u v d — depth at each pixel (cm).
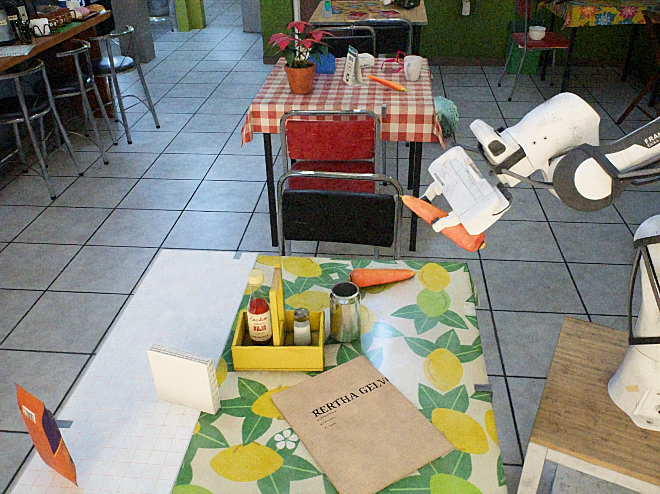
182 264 155.2
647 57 518.5
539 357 232.3
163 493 97.6
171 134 441.1
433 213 107.3
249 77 562.2
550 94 503.5
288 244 262.5
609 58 565.8
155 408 113.2
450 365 121.8
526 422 205.1
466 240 104.6
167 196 355.5
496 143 98.5
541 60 572.6
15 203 351.4
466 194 103.0
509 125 444.1
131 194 358.6
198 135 438.4
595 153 91.0
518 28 535.7
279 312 125.9
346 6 451.3
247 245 306.7
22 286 279.4
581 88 515.7
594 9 435.1
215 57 626.6
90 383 119.2
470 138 423.9
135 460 103.2
